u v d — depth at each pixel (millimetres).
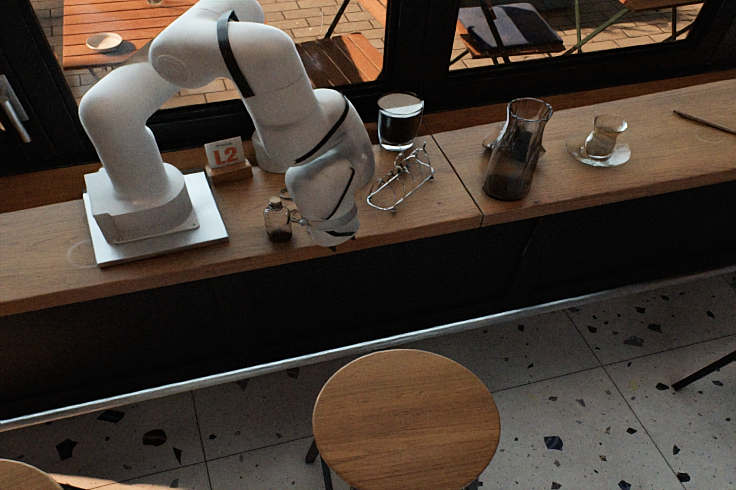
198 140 1241
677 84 1413
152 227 1040
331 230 917
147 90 902
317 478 1840
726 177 1252
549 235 1879
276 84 722
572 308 2260
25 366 1747
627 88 1397
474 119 1310
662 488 1852
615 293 1956
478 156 1236
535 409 2002
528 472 1871
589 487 1847
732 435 1966
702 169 1232
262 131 783
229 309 1750
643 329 2211
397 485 1117
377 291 1919
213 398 1993
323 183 847
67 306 1572
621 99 1371
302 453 1887
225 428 1930
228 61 698
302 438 1917
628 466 1892
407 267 1849
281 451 1889
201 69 734
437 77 1248
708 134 1302
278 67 710
